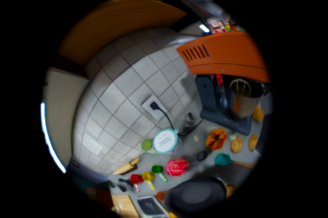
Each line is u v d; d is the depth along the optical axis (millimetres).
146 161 322
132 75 282
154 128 394
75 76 57
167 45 316
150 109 313
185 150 261
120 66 243
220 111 221
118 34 138
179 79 407
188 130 340
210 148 177
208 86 197
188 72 436
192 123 354
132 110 316
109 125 270
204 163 140
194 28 191
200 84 226
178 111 454
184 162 170
